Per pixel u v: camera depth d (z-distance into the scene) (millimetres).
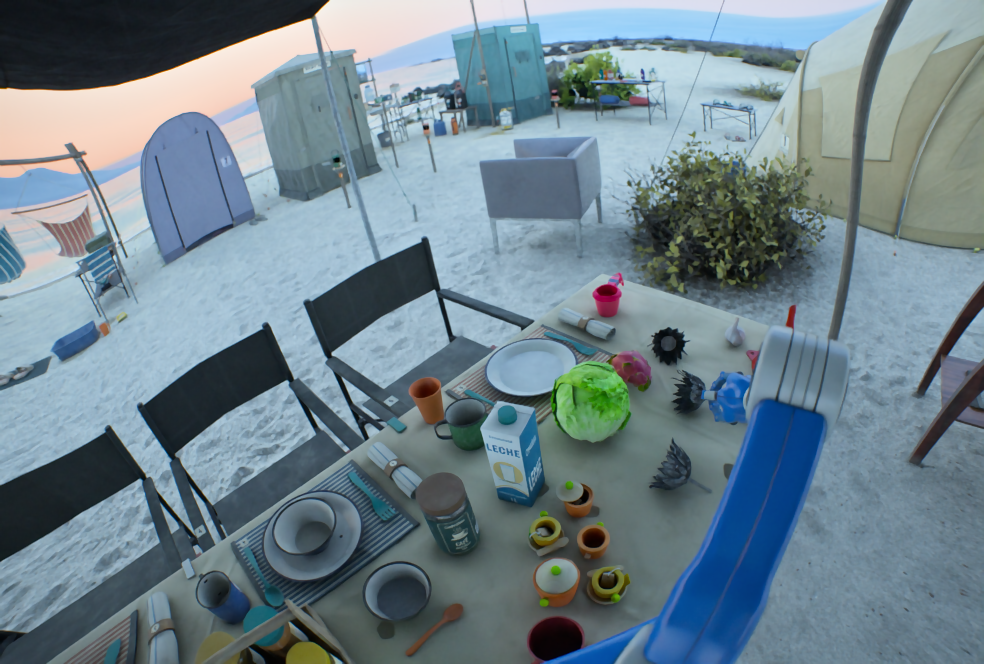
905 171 2717
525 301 2951
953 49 2461
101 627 690
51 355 3746
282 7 1758
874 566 1123
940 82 2486
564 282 3075
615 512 835
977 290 1352
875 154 2848
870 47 1173
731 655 273
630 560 744
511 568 773
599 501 863
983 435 1422
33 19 1047
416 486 920
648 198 3163
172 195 5094
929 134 2537
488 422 808
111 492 1079
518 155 3707
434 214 4621
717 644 281
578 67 9478
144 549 1623
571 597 679
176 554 911
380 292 1689
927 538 1157
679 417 1004
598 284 1539
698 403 969
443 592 748
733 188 2664
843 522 1289
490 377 1194
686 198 3005
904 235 2913
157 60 1494
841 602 1065
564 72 8829
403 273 1724
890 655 955
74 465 988
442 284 3319
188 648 639
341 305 1570
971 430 1446
